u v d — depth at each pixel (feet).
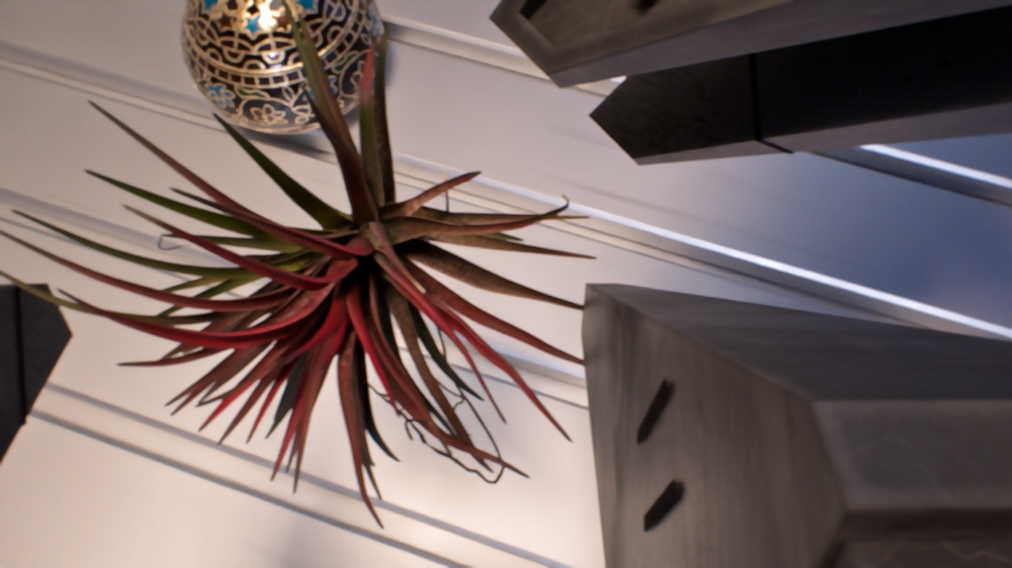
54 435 0.786
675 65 0.308
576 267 0.850
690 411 0.178
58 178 0.900
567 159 0.902
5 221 0.880
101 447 0.781
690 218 0.871
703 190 0.885
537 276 0.846
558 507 0.754
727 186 0.886
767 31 0.281
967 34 0.379
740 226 0.867
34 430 0.788
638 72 0.313
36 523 0.753
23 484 0.767
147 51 0.969
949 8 0.269
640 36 0.289
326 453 0.776
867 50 0.395
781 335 0.183
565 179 0.892
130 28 0.983
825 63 0.402
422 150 0.909
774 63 0.411
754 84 0.413
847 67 0.398
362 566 0.735
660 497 0.206
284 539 0.745
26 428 0.789
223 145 0.915
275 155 0.909
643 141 0.433
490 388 0.799
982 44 0.376
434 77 0.948
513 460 0.771
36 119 0.932
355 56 0.852
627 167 0.897
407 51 0.964
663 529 0.207
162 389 0.803
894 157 0.907
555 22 0.320
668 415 0.201
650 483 0.225
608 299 0.314
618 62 0.303
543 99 0.934
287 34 0.806
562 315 0.829
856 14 0.271
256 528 0.749
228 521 0.752
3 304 0.360
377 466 0.771
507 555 0.775
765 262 0.853
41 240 0.870
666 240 0.875
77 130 0.925
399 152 0.908
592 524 0.747
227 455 0.816
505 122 0.922
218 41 0.811
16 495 0.763
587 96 0.935
